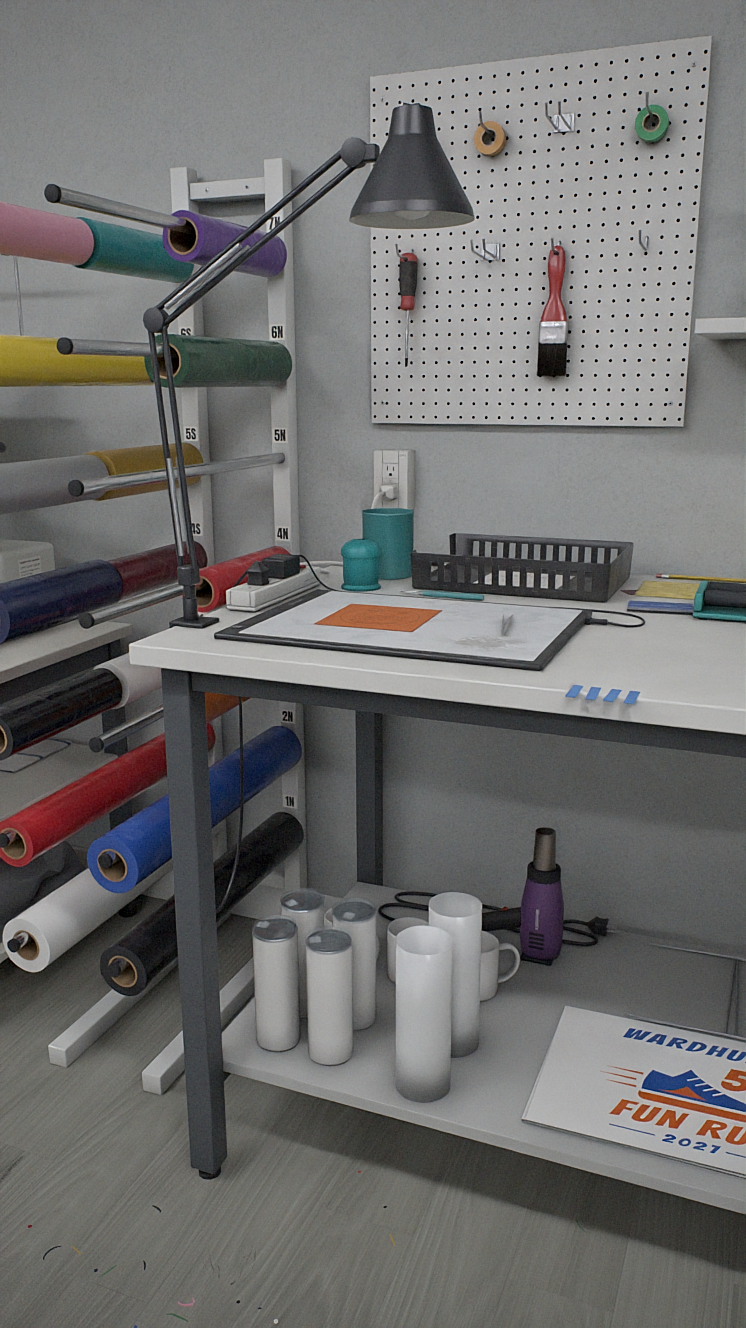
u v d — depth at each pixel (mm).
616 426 1903
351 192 1982
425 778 2232
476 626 1481
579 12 1760
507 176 1847
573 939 2010
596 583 1675
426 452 2052
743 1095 1558
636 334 1830
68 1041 1965
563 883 2170
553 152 1809
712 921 2067
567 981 1870
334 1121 1807
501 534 2036
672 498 1897
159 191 2131
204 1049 1602
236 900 2018
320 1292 1468
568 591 1697
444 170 1230
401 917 2095
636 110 1744
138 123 2112
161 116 2090
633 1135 1476
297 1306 1446
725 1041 1685
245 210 2071
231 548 2274
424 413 2012
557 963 1927
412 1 1856
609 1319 1424
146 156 2123
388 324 1995
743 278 1765
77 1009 2134
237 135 2040
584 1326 1414
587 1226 1581
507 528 2028
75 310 2276
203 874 1536
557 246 1827
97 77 2121
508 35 1810
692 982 1865
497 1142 1494
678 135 1729
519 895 2216
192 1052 1613
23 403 2389
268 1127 1794
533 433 1963
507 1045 1690
